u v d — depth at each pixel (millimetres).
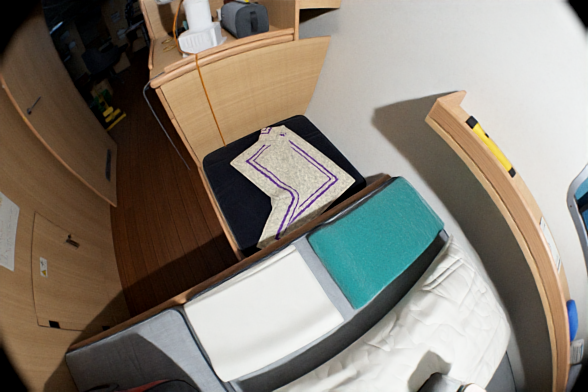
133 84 2039
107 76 2490
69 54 1663
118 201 1168
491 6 158
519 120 251
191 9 361
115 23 2084
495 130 320
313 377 265
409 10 343
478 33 235
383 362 240
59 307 334
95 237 842
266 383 315
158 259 1004
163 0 299
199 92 553
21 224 250
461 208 477
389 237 455
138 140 1456
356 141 747
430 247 465
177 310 385
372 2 411
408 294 347
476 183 414
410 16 353
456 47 306
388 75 525
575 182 140
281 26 575
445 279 316
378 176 710
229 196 664
